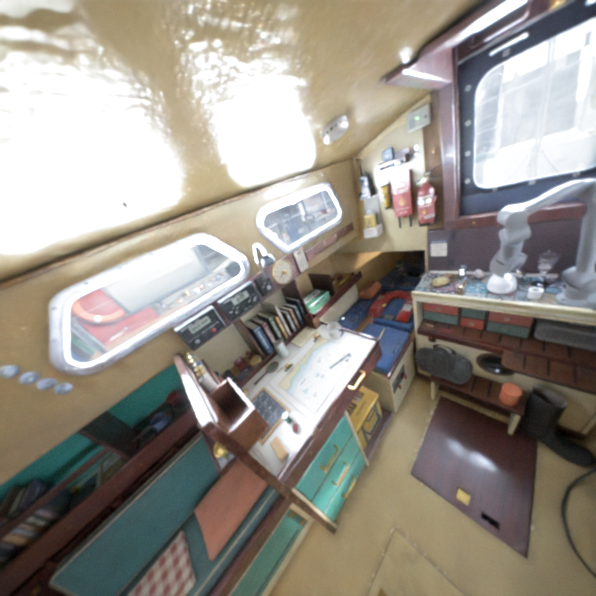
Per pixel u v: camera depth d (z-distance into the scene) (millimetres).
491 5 376
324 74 414
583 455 884
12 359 503
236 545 751
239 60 288
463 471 1038
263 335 1168
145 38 207
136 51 215
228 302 868
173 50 233
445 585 769
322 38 317
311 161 925
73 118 249
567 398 913
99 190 397
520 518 838
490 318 1058
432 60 642
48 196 341
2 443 525
